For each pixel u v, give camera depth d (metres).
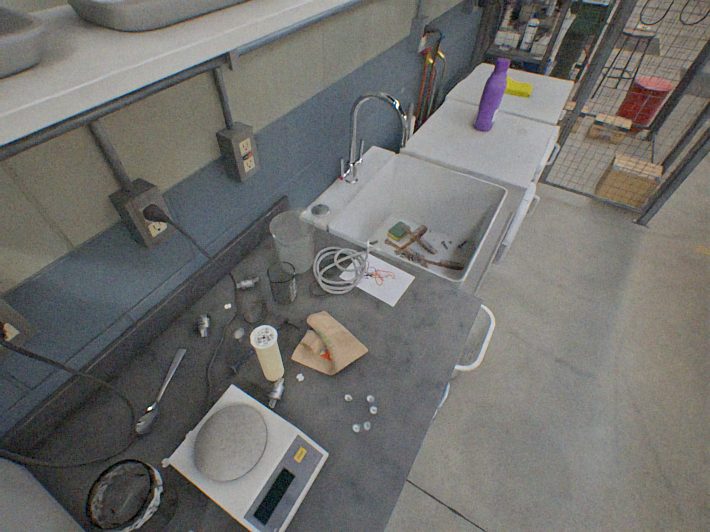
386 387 0.807
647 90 3.193
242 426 0.681
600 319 2.009
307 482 0.656
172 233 0.750
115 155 0.609
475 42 2.356
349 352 0.837
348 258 1.069
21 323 0.562
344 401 0.785
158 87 0.623
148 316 0.830
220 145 0.823
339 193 1.343
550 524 1.380
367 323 0.919
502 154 1.559
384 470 0.697
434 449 1.551
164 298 0.864
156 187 0.673
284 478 0.645
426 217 1.653
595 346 1.896
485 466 1.510
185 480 0.681
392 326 0.914
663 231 2.505
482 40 2.328
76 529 0.598
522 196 1.433
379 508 0.656
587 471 1.503
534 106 1.875
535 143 1.625
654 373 1.799
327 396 0.792
